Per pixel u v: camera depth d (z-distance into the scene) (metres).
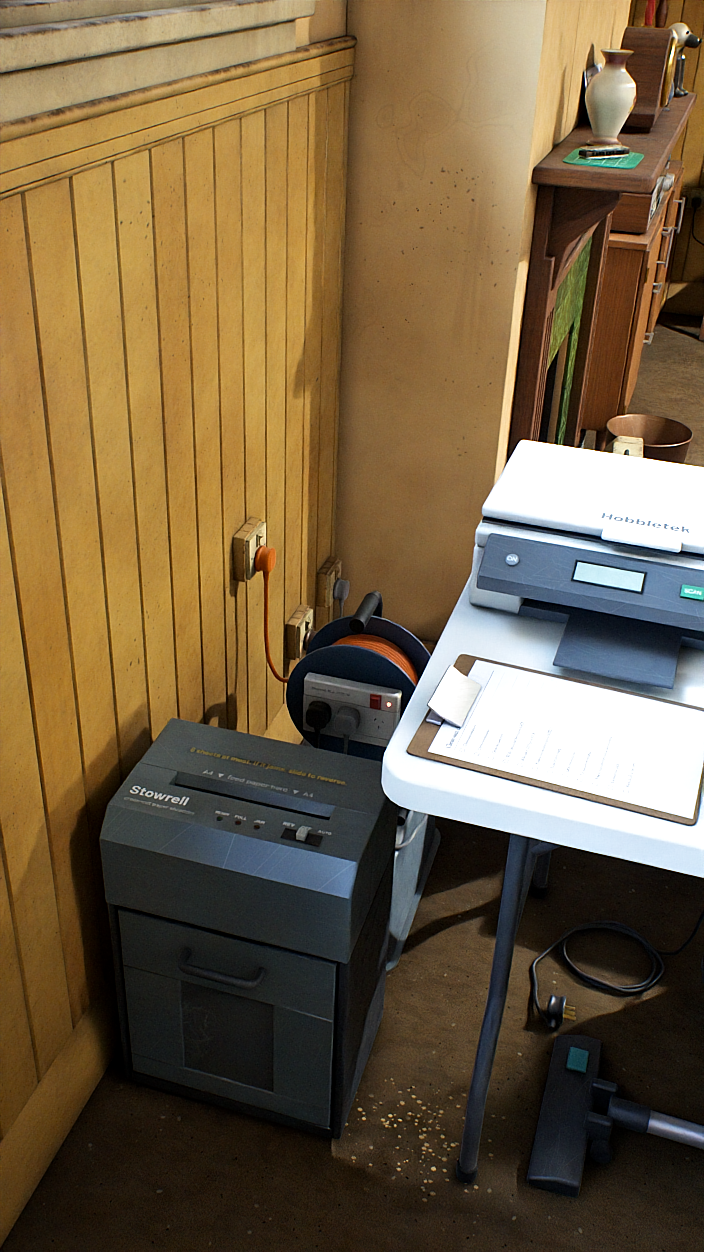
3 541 1.283
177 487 1.705
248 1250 1.595
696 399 4.525
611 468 1.682
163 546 1.697
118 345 1.451
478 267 2.192
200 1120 1.763
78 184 1.292
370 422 2.417
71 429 1.379
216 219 1.661
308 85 1.888
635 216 3.497
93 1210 1.637
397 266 2.239
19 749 1.404
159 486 1.645
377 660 1.959
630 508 1.569
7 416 1.244
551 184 2.120
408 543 2.530
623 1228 1.638
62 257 1.289
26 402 1.274
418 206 2.172
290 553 2.286
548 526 1.545
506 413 2.371
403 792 1.312
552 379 3.254
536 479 1.640
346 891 1.469
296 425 2.173
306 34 1.887
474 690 1.438
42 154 1.204
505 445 2.442
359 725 2.008
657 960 2.065
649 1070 1.866
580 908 2.168
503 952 1.547
